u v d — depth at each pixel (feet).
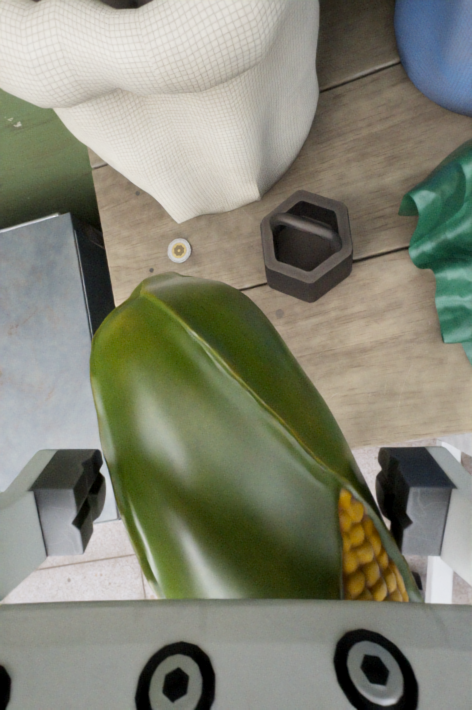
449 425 1.099
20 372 2.013
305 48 0.880
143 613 0.165
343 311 1.180
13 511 0.266
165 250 1.315
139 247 1.336
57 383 1.966
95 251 2.224
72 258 2.003
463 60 0.949
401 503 0.287
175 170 0.975
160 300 0.310
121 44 0.597
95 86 0.696
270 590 0.254
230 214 1.278
